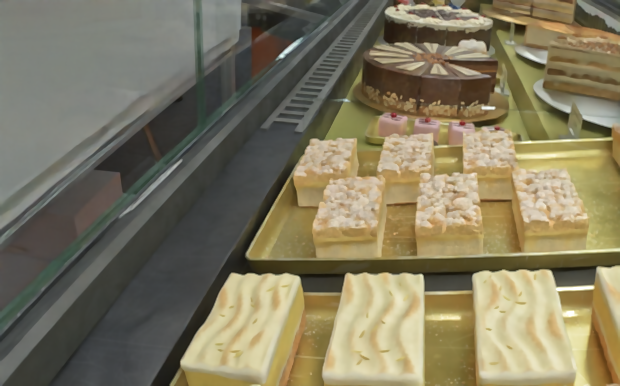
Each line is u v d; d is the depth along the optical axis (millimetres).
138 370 333
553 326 303
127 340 357
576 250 412
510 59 1173
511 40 1303
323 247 471
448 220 446
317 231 465
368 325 336
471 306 390
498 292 342
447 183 504
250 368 312
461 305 392
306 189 577
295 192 619
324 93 845
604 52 862
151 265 437
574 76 896
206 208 524
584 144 604
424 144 599
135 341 357
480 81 897
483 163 534
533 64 1144
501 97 1032
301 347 387
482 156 546
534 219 422
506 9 1612
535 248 431
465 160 545
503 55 1280
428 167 544
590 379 312
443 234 443
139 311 385
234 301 377
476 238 438
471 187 494
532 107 886
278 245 523
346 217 479
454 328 381
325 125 850
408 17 1335
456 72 921
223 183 572
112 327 367
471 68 1019
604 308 327
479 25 1318
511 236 477
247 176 588
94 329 364
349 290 368
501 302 334
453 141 829
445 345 367
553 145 612
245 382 316
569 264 418
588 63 878
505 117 974
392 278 377
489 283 351
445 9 1497
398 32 1362
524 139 880
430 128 826
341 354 315
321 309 416
